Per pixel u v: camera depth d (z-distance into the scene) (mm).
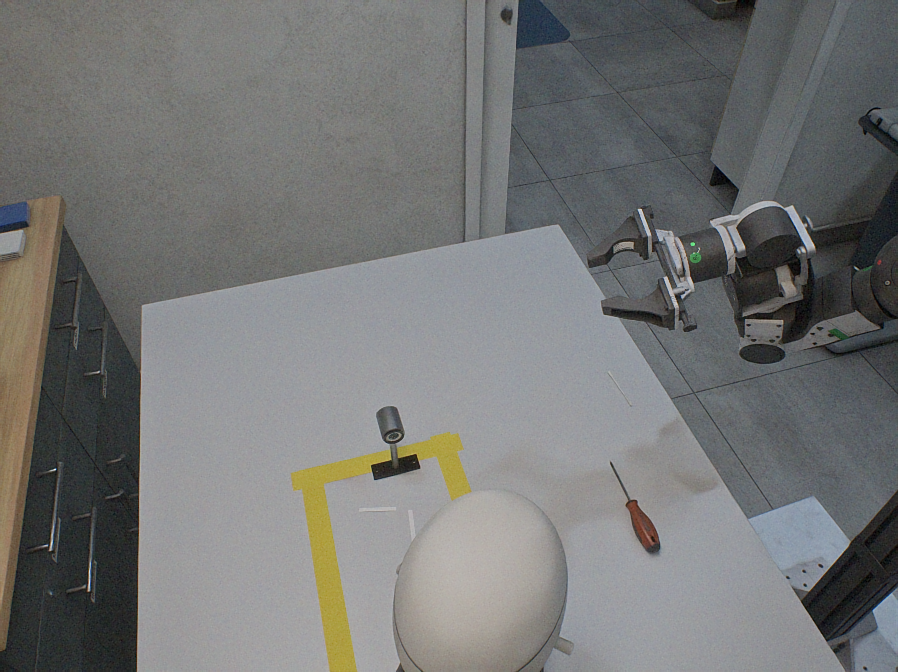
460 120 1822
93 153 1611
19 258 1269
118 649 1228
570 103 3372
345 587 912
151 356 1190
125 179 1677
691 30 3907
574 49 3762
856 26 1969
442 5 1598
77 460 1232
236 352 1194
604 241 828
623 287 2487
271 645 863
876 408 2113
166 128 1618
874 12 1952
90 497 1254
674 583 911
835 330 869
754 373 2211
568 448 1055
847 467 1974
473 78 1736
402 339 1211
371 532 964
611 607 890
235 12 1484
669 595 900
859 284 823
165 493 1009
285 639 867
